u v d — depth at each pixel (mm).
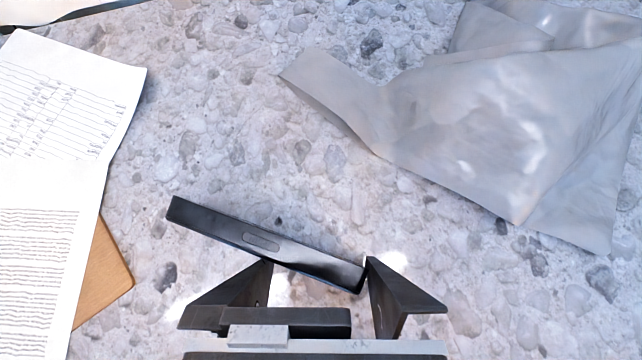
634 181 245
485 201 215
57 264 251
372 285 176
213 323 106
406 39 294
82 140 282
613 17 203
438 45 290
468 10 265
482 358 218
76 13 882
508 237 239
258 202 259
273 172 266
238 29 309
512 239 239
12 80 304
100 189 266
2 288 248
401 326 116
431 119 225
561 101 182
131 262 252
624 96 199
